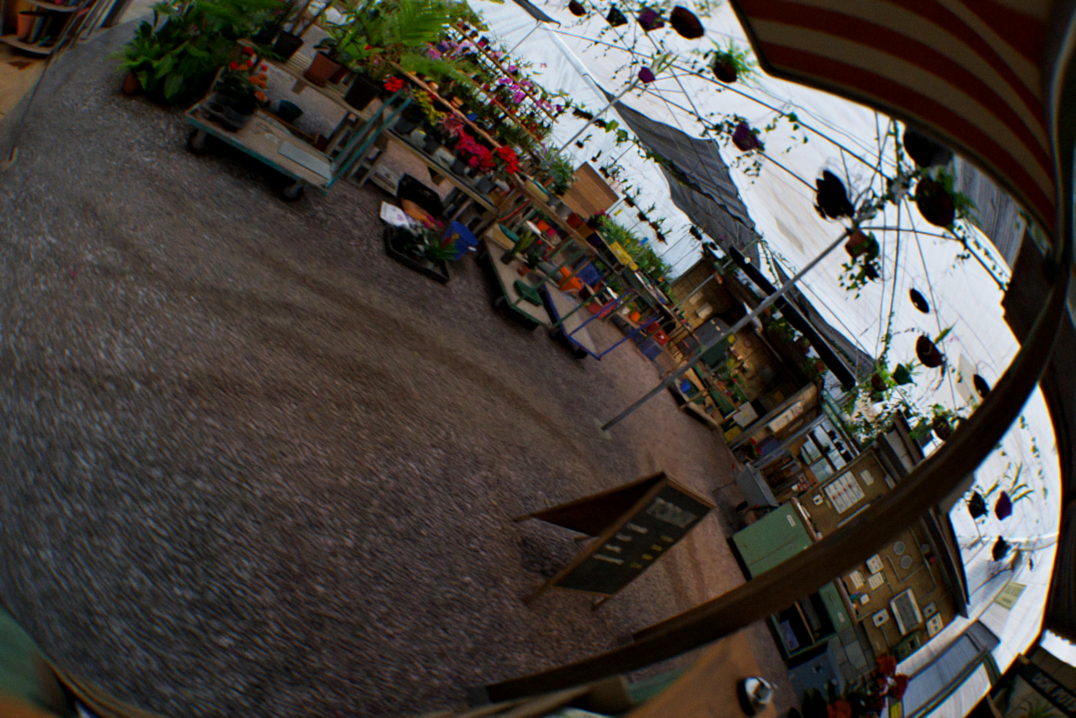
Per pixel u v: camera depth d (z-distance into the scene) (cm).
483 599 141.9
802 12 67.9
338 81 256.9
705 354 294.3
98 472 66.1
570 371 377.4
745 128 265.2
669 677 66.5
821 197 214.4
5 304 45.3
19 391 47.9
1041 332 35.2
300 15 187.9
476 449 202.0
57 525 46.0
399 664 101.1
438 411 199.7
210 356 118.0
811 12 65.0
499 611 143.5
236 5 167.1
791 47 86.1
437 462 175.3
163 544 72.4
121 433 78.3
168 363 102.9
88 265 87.7
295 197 207.0
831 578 61.8
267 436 120.1
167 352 104.5
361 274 223.6
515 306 316.7
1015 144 26.6
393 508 141.7
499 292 371.6
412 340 221.7
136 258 108.7
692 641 75.7
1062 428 47.0
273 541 99.4
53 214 74.2
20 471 39.4
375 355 189.9
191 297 123.5
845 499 366.6
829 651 290.6
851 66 71.5
